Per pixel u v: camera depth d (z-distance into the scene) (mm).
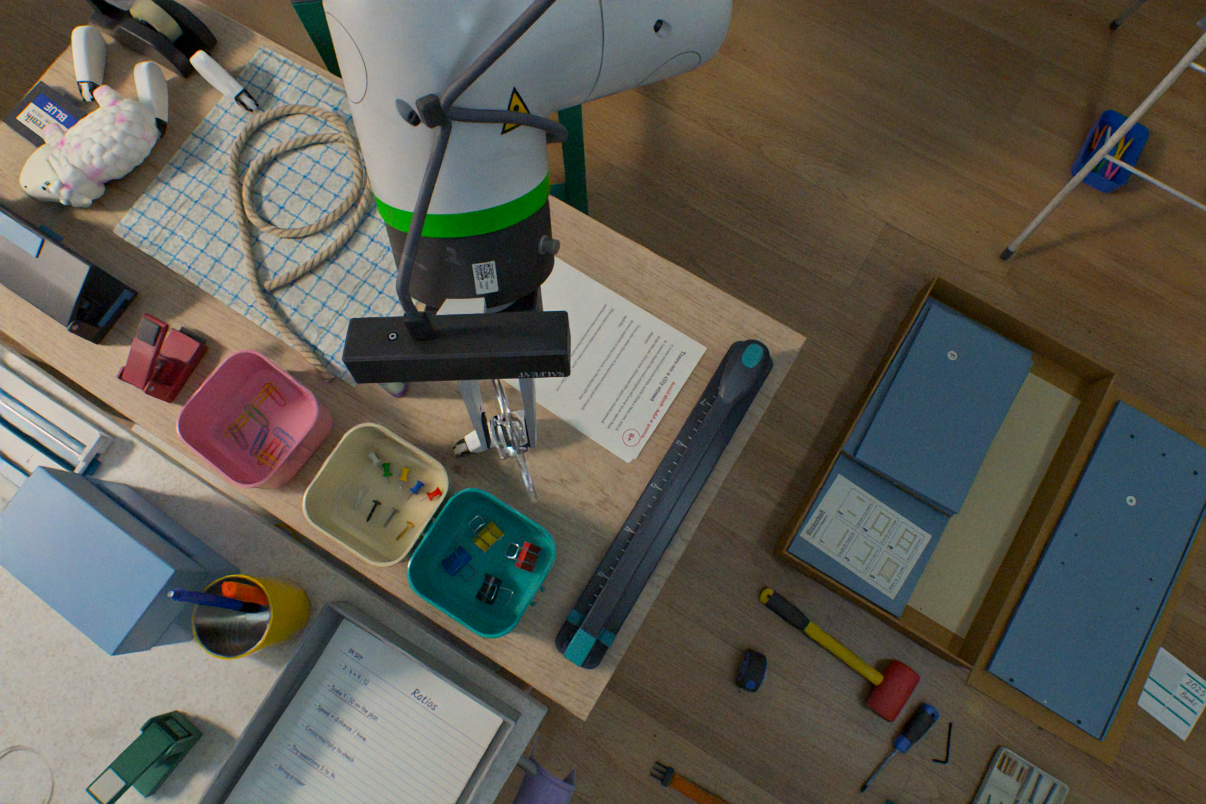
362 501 738
